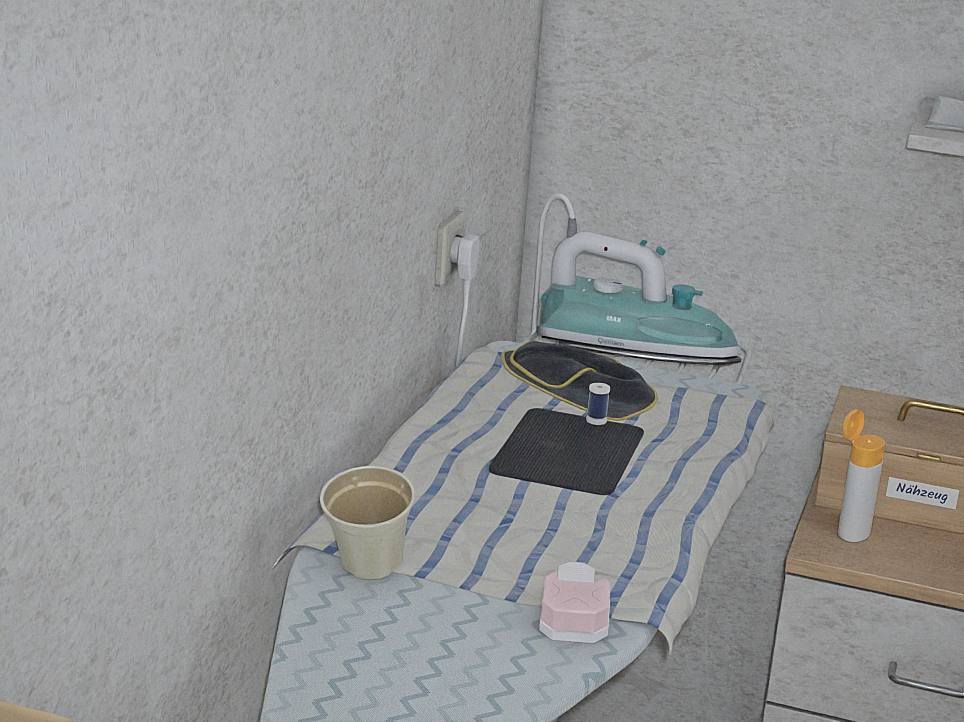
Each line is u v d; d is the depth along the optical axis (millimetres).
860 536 2248
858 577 2183
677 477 2024
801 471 2647
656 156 2547
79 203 1359
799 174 2490
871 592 2188
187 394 1610
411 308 2196
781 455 2648
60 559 1434
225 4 1539
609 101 2541
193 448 1645
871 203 2472
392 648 1646
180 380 1591
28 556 1383
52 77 1288
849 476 2225
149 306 1505
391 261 2090
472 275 2290
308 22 1722
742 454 2095
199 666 1754
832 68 2424
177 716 1724
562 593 1684
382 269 2064
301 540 1818
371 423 2128
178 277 1548
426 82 2093
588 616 1663
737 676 2804
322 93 1789
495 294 2560
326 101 1803
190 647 1723
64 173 1329
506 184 2509
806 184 2492
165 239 1511
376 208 2006
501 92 2401
